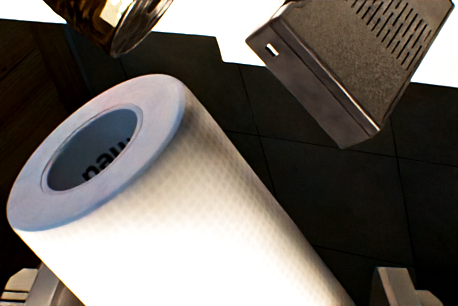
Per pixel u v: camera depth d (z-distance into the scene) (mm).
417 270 2039
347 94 434
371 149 1862
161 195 159
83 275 166
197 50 1930
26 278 192
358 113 438
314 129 1909
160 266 164
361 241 2071
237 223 171
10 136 1907
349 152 1901
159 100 173
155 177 158
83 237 159
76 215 158
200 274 168
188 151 163
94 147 187
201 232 165
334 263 2176
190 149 163
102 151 188
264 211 179
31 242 168
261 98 1928
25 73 1919
